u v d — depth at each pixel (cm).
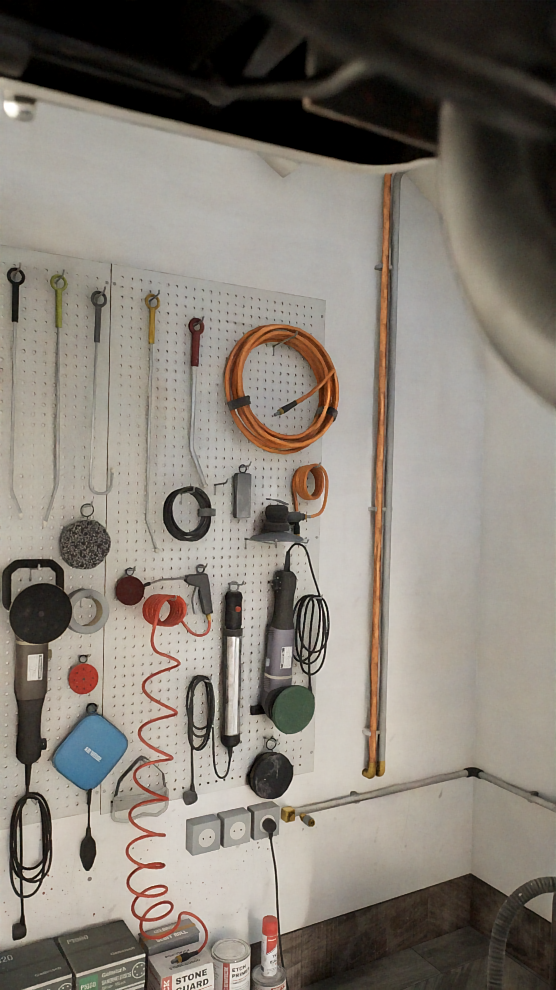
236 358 211.9
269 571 223.7
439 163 76.2
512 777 255.7
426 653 258.1
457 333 261.2
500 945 161.0
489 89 50.0
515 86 49.4
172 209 207.6
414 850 257.9
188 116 103.3
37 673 183.6
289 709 211.7
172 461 207.4
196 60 96.5
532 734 248.7
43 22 69.7
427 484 256.3
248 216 219.3
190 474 210.5
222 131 104.6
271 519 212.4
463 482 264.5
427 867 261.1
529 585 250.5
